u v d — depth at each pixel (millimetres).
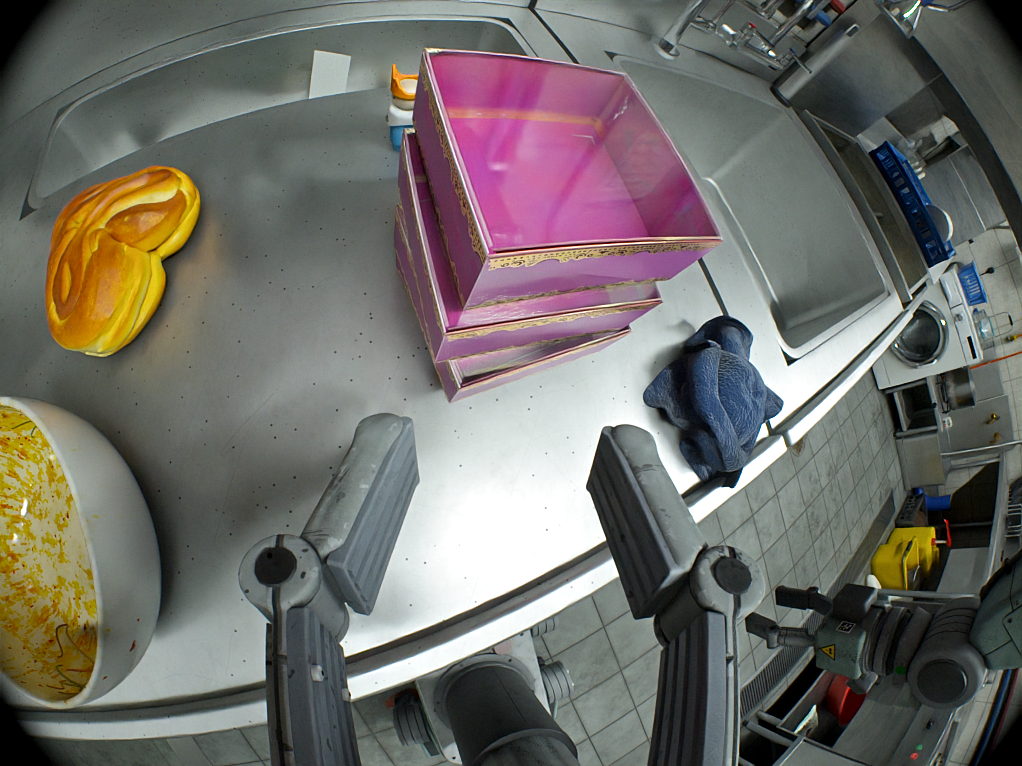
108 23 143
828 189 622
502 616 204
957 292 1319
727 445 258
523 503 242
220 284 211
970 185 923
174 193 181
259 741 659
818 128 683
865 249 594
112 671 82
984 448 1457
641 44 471
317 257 237
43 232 155
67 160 196
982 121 273
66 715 78
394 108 232
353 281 241
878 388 2042
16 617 74
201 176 218
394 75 204
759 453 298
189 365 194
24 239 145
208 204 217
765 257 837
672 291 329
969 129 502
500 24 373
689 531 67
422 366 243
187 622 155
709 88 530
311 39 301
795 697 1249
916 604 1103
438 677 563
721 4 427
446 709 523
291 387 214
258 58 288
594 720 979
